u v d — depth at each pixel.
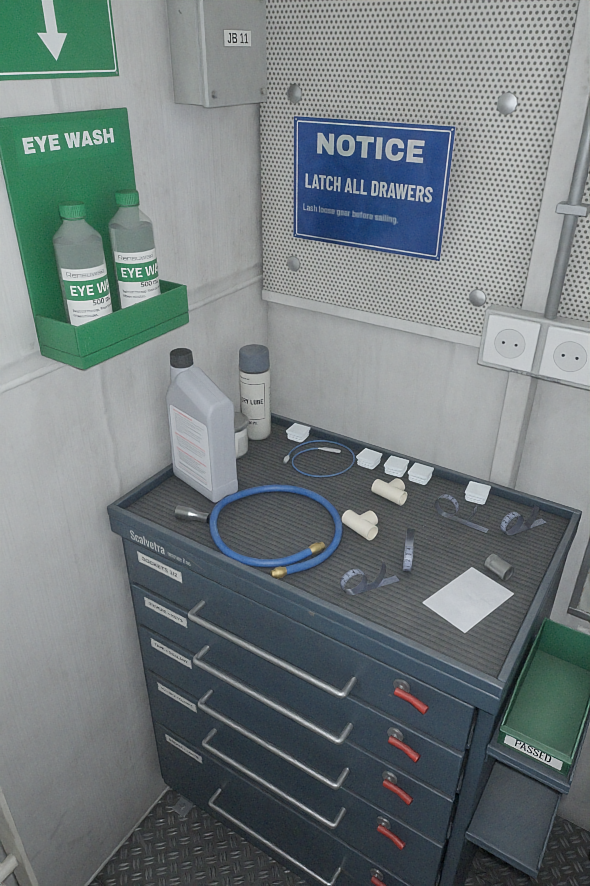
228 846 1.593
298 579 1.053
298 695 1.120
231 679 1.146
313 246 1.301
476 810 1.087
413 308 1.242
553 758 0.902
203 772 1.453
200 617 1.120
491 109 1.023
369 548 1.120
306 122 1.152
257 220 1.342
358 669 1.002
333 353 1.424
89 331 0.928
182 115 1.088
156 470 1.295
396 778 1.069
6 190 0.865
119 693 1.403
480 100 1.026
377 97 1.109
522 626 0.948
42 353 0.981
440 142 1.045
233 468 1.220
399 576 1.060
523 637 0.930
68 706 1.272
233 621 1.130
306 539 1.138
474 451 1.340
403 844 1.110
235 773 1.378
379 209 1.148
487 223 1.101
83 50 0.900
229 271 1.312
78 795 1.382
